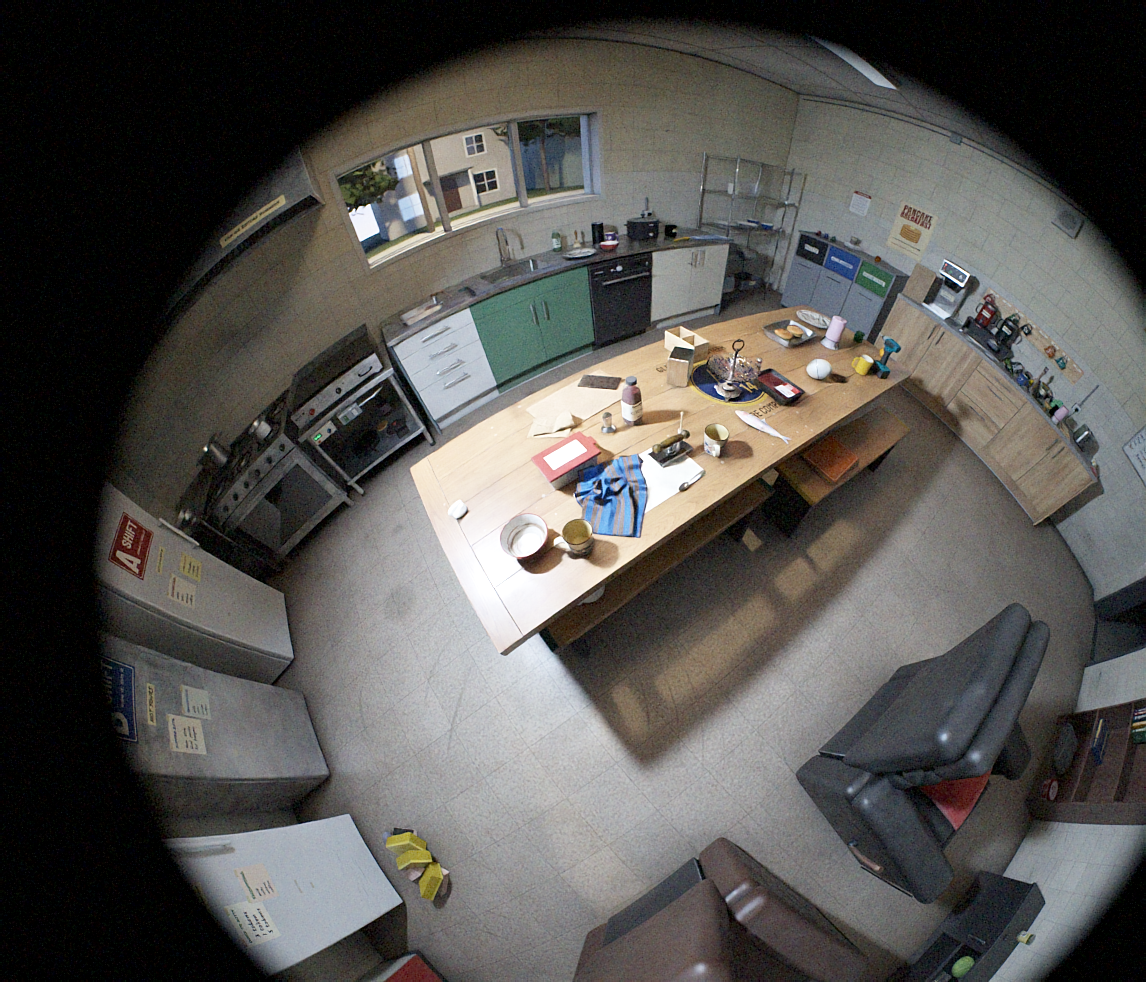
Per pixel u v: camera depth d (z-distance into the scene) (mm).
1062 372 1342
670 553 1358
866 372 1465
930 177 1024
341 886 711
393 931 866
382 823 1175
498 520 1045
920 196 1277
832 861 1212
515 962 919
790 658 1648
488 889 1110
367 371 1357
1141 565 1193
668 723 1515
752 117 1228
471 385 2081
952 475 2262
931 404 2577
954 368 2084
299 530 1626
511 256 1804
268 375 1118
